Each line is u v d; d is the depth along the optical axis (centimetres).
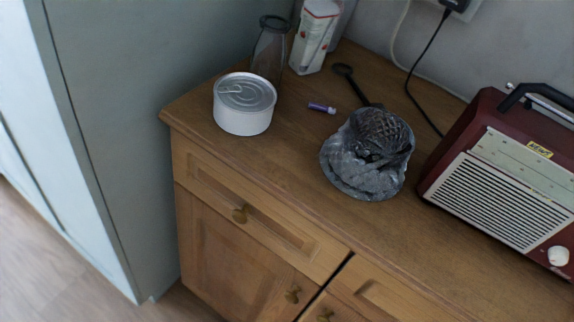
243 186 47.5
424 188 43.3
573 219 34.5
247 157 44.1
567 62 51.9
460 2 51.3
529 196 35.9
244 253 61.5
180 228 71.2
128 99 46.8
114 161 51.5
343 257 44.0
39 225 111.0
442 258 39.9
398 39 66.9
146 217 69.8
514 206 37.6
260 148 45.6
